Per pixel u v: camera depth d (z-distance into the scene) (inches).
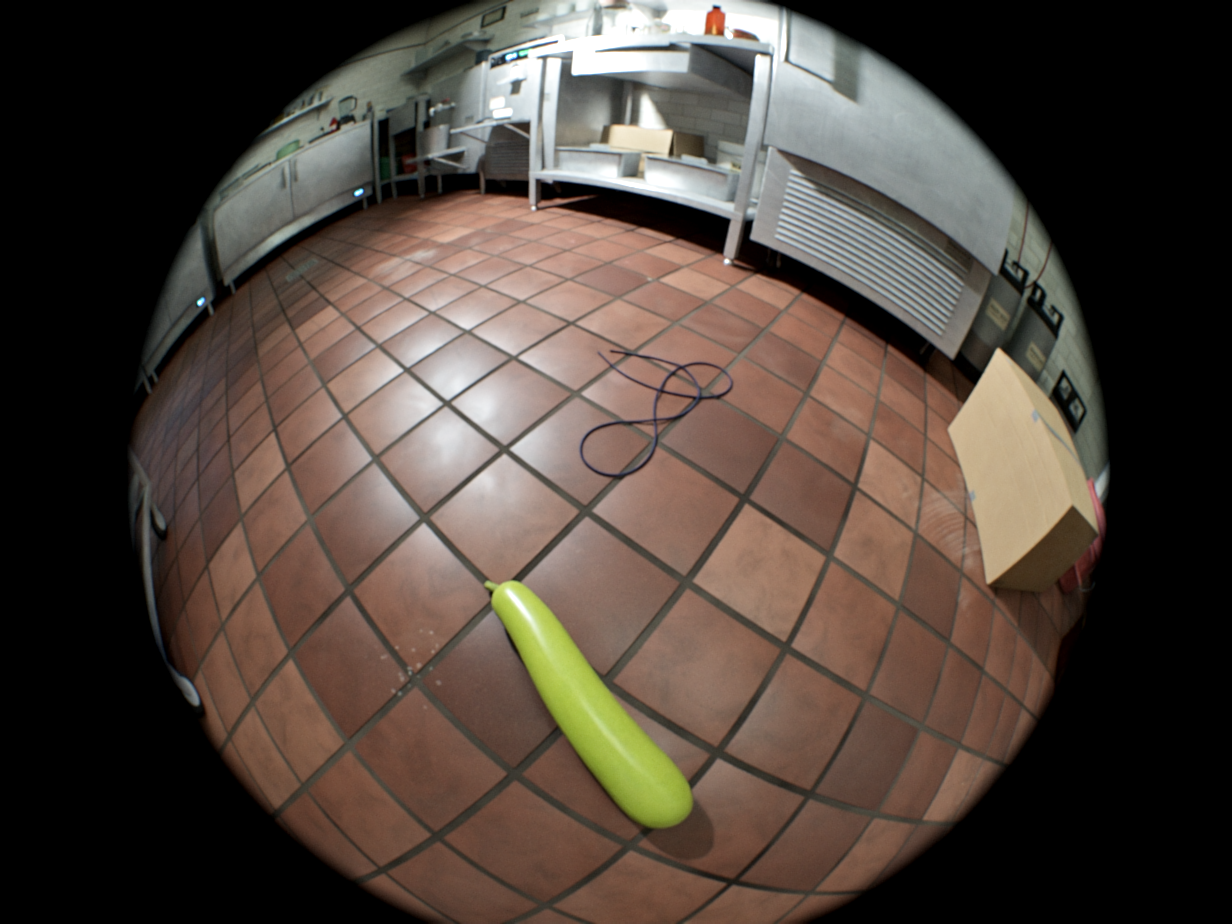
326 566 16.97
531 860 9.18
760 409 26.80
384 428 23.36
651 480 22.38
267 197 39.81
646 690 15.42
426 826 9.37
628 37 20.79
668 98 45.25
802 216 32.65
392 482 20.95
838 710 14.37
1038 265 17.51
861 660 16.02
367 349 28.89
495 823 10.39
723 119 44.00
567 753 13.29
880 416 28.25
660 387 26.79
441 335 29.99
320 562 17.03
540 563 18.90
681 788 10.61
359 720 12.25
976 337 32.98
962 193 14.40
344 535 18.34
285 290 41.63
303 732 10.47
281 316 35.20
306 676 12.78
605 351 29.32
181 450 19.59
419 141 50.25
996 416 20.23
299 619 14.63
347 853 5.60
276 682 11.69
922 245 24.36
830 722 13.99
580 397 26.12
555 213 53.73
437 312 32.43
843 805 10.53
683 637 17.07
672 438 24.41
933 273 25.51
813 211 31.28
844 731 13.55
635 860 9.63
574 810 11.44
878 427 27.31
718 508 21.55
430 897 5.45
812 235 33.57
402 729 12.63
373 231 55.40
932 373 35.62
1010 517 16.94
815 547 20.40
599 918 6.54
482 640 16.18
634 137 45.81
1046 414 14.89
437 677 14.69
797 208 32.27
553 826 10.73
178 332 33.07
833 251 33.18
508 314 32.13
